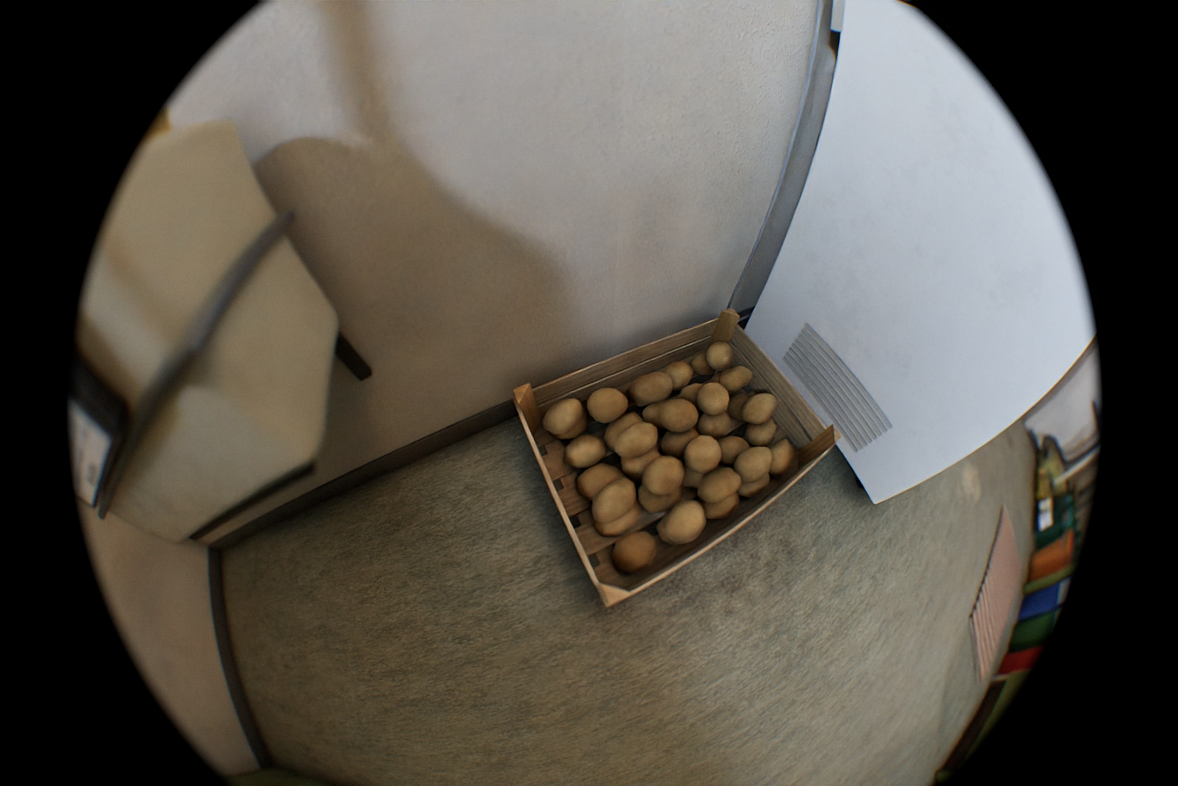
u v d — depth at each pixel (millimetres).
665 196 320
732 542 427
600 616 381
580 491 442
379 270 243
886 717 161
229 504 116
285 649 282
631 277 417
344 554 417
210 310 59
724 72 179
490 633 366
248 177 73
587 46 140
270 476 127
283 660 266
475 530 454
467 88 145
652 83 187
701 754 237
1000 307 96
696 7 103
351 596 376
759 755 213
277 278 123
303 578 378
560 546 440
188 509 85
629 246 368
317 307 177
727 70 177
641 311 490
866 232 257
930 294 200
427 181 200
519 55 133
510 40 118
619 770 234
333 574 393
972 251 111
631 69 170
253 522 380
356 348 295
